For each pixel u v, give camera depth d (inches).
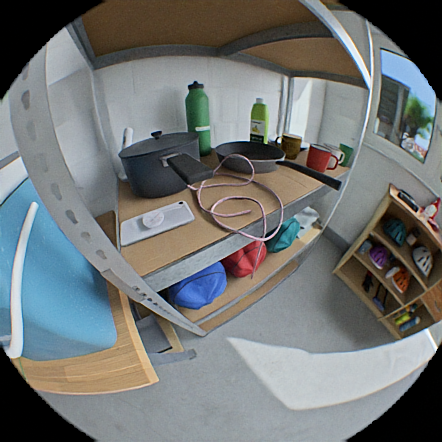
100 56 5.54
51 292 3.74
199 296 16.85
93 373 4.62
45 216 5.06
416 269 13.93
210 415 14.52
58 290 4.37
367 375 12.26
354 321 27.36
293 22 3.42
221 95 18.44
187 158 7.86
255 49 11.24
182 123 18.78
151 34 5.45
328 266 43.33
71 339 3.83
